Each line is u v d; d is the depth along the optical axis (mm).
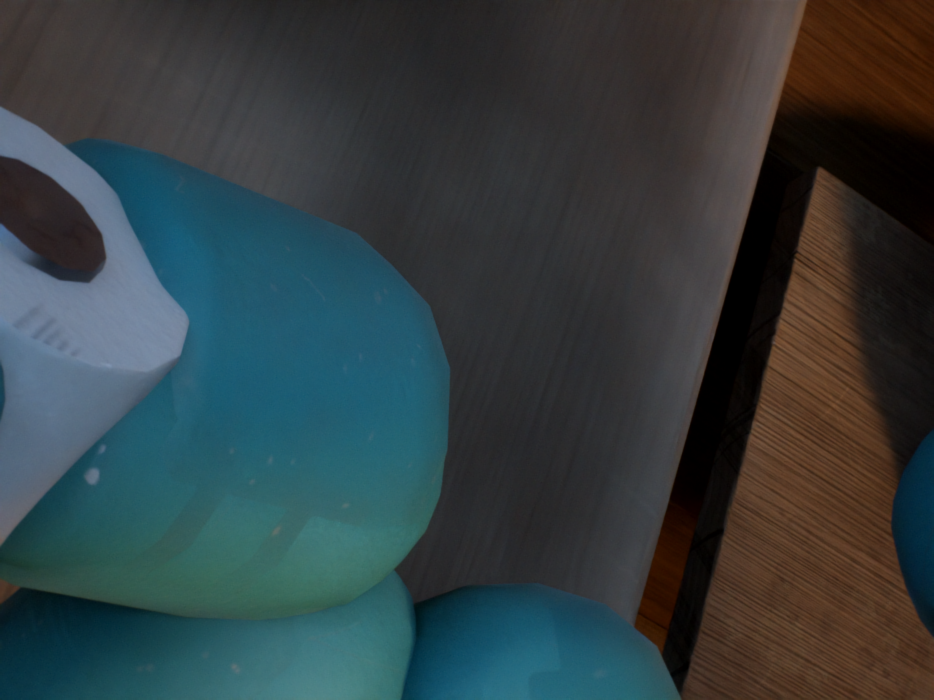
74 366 79
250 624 102
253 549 94
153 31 229
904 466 774
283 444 92
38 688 101
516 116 253
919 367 796
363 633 104
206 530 92
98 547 89
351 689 103
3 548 89
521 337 243
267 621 102
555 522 237
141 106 225
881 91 826
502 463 236
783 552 728
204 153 227
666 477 248
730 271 266
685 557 1193
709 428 1071
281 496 93
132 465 87
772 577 722
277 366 91
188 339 88
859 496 757
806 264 780
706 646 696
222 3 235
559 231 251
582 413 244
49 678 101
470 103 250
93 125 221
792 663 714
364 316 97
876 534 755
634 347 252
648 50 269
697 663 692
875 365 783
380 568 101
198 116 228
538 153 253
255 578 96
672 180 264
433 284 238
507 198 248
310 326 93
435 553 227
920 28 791
